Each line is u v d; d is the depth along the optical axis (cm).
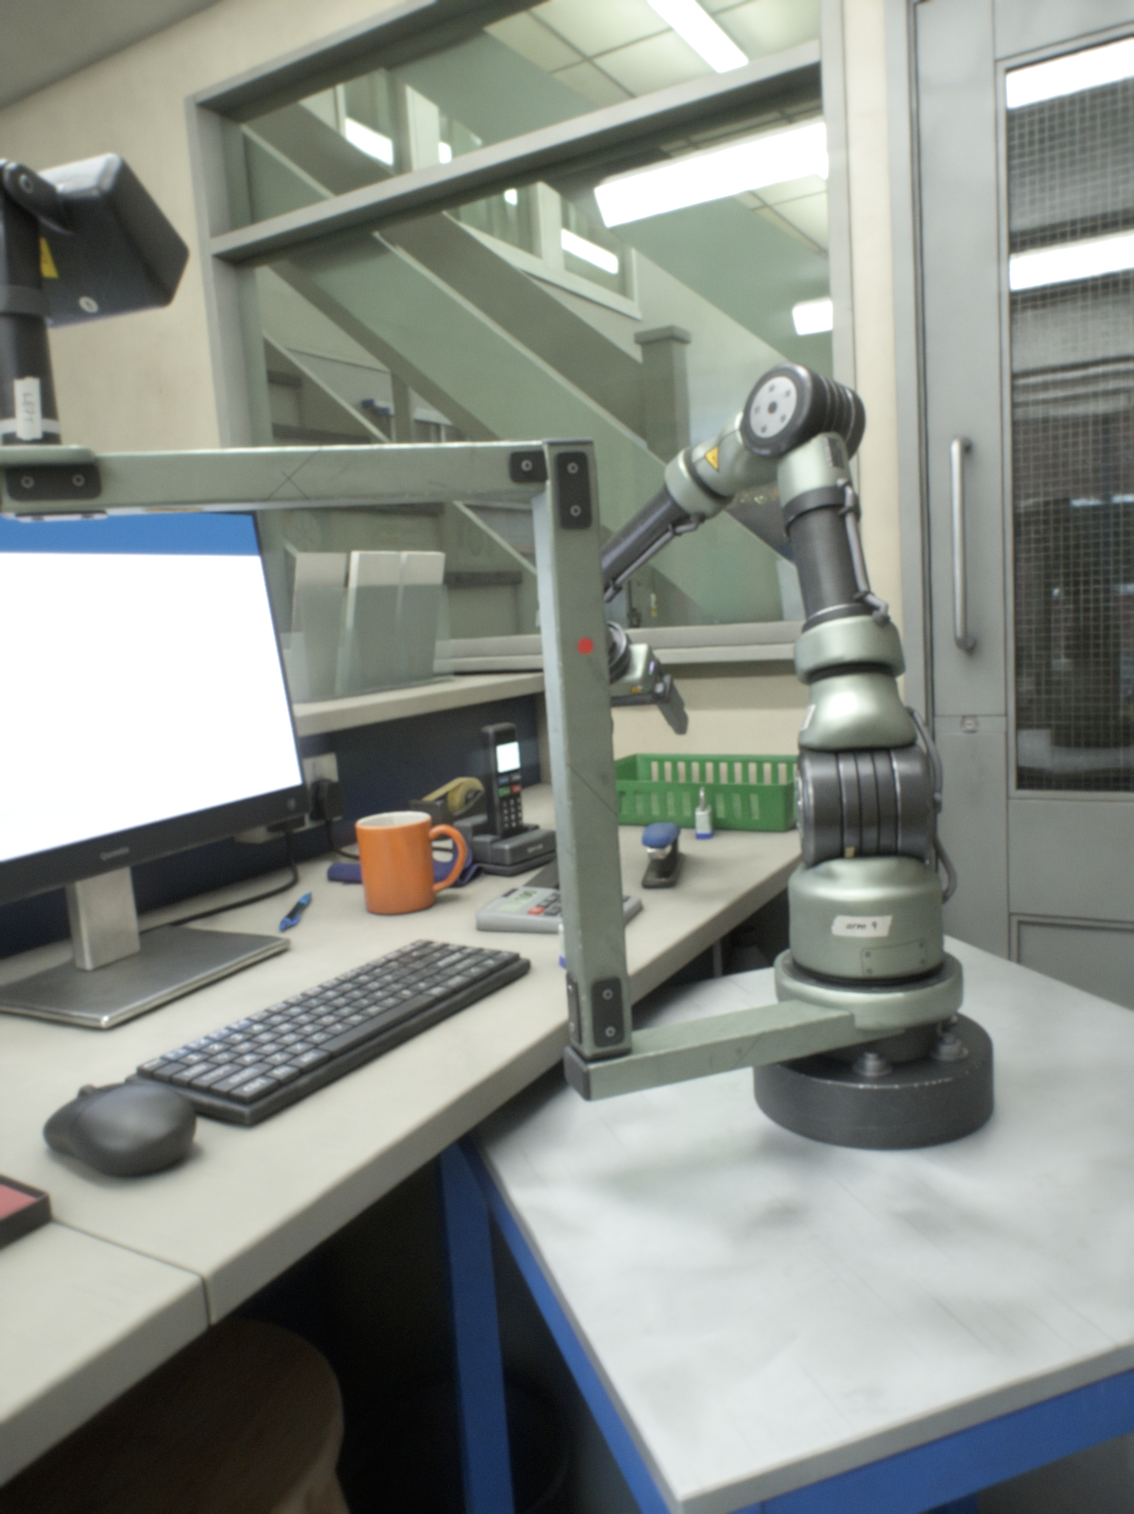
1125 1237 60.4
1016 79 145.2
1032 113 144.9
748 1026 71.3
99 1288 52.1
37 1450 45.1
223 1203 59.1
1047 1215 63.0
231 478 57.7
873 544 161.5
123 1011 87.3
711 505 92.4
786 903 174.2
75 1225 58.0
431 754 168.8
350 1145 64.8
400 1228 141.1
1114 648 149.8
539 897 111.2
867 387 158.5
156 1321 50.3
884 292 155.3
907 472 156.2
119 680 100.5
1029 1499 143.1
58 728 94.4
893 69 149.0
